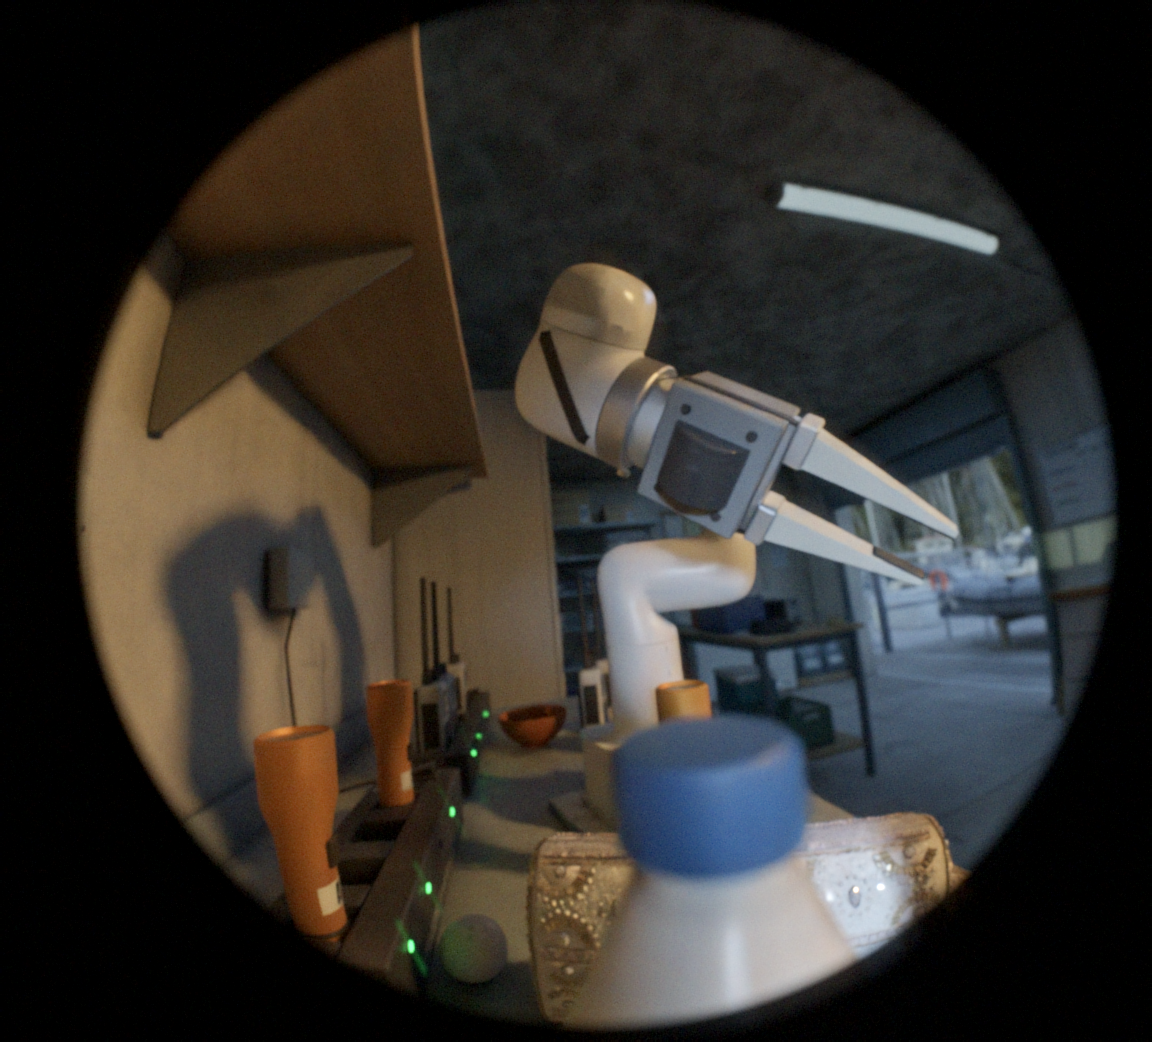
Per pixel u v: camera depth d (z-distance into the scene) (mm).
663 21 987
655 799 70
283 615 597
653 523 4963
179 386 360
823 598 5389
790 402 3689
